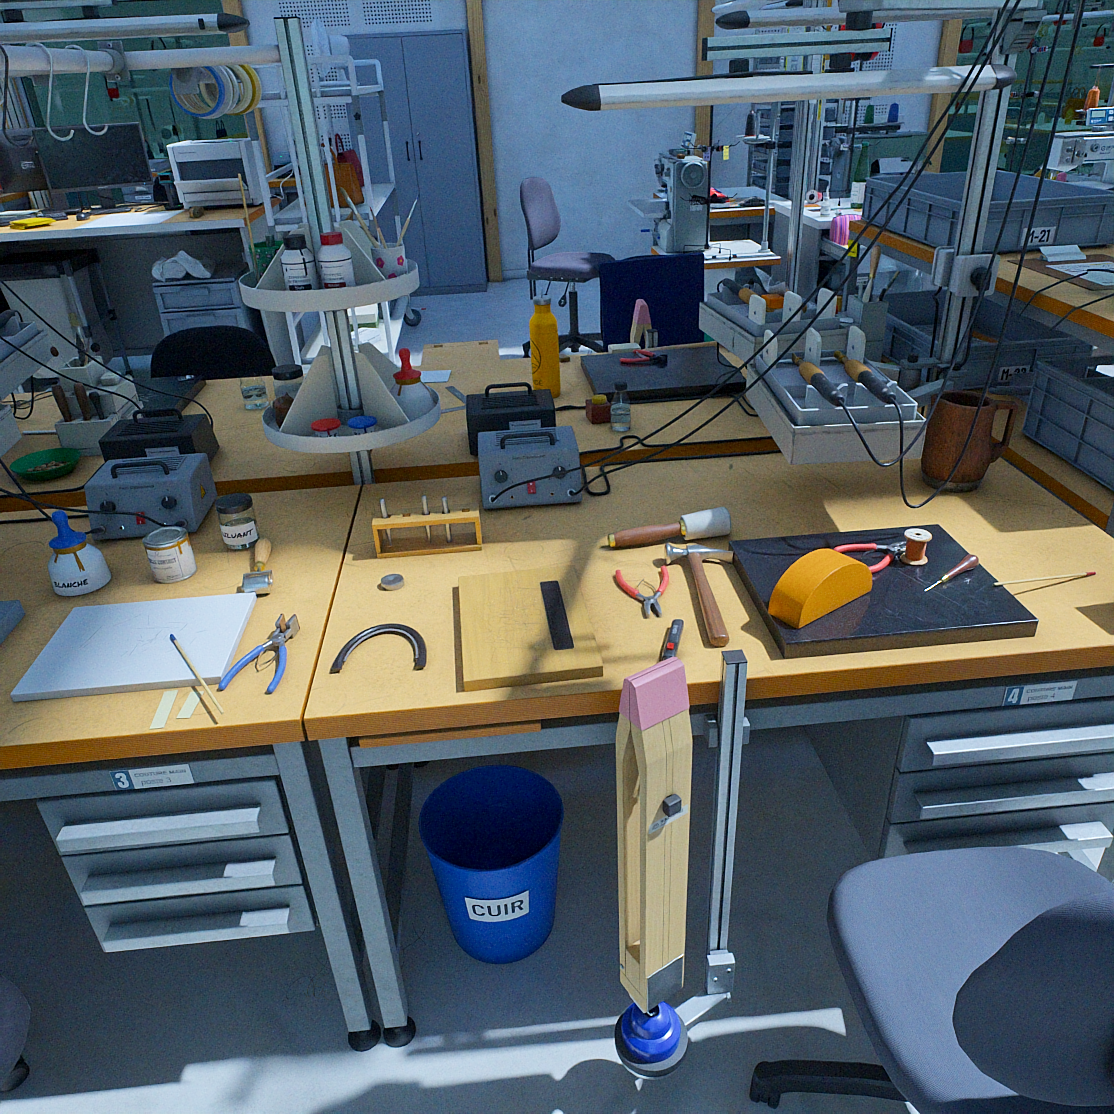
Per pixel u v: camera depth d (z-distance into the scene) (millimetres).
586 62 6740
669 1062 1396
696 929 1780
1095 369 4483
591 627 1346
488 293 7008
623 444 2035
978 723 1346
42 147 4591
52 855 2032
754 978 1679
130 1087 1550
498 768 1788
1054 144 4365
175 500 1706
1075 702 1347
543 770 2204
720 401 2273
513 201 7174
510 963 1731
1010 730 1360
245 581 1496
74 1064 1591
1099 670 1342
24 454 2165
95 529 1676
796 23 2006
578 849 1976
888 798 1436
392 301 5667
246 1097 1525
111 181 4781
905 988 1164
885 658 1277
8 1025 1161
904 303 2726
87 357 2139
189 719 1226
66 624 1432
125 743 1209
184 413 2383
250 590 1496
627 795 1179
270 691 1264
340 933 1446
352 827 1335
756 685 1259
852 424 1407
